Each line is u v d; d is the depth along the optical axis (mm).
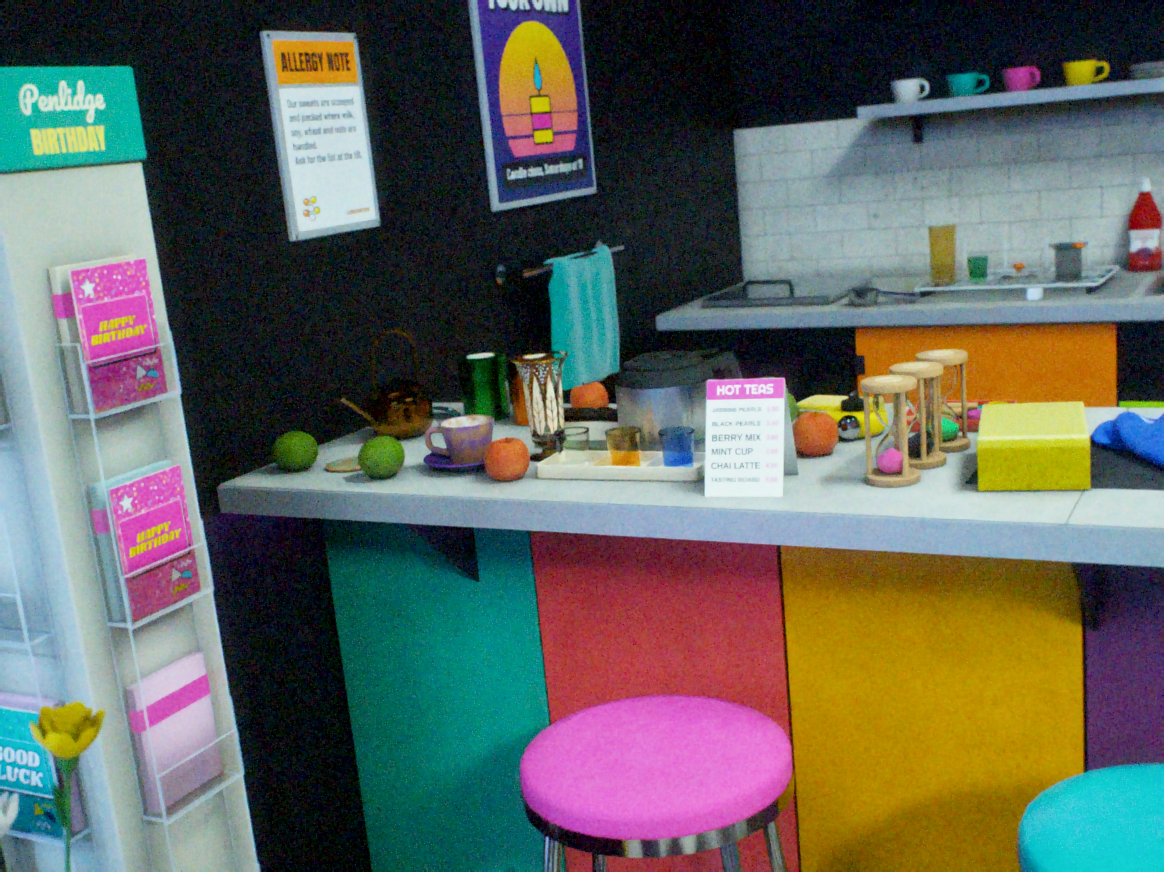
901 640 1858
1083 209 3486
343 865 2366
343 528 2266
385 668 2299
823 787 1970
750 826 1541
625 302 3283
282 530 2205
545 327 2944
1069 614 1744
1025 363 3065
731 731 1664
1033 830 1390
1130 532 1465
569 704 2142
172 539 1520
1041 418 1690
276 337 2181
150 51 1931
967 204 3615
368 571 2264
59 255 1410
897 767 1908
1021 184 3540
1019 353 3065
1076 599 1735
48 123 1388
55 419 1410
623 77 3245
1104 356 2983
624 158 3260
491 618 2171
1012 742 1821
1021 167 3530
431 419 2264
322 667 2303
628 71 3268
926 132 3618
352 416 2358
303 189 2208
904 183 3677
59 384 1414
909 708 1878
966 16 3508
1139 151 3393
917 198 3671
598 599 2068
